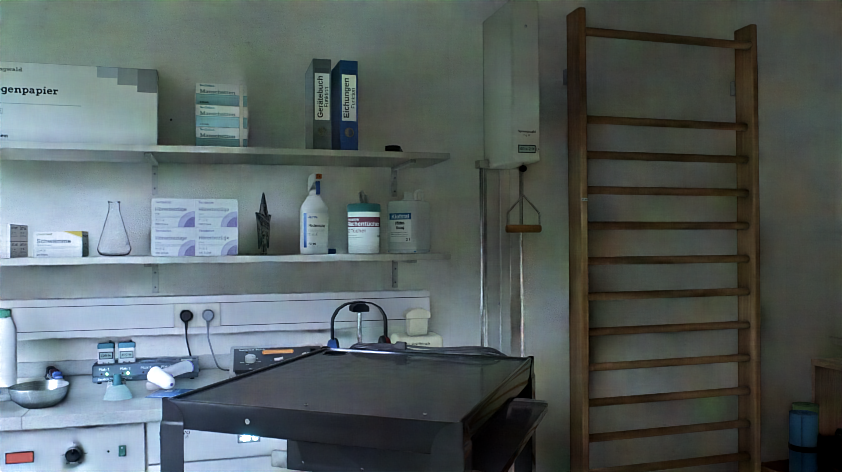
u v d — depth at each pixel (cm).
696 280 303.9
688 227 291.1
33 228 235.1
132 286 243.3
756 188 296.5
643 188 285.6
